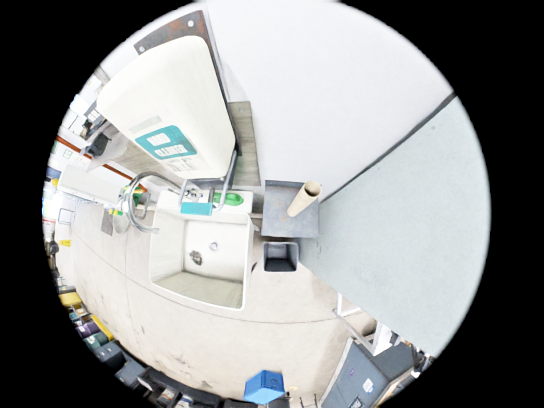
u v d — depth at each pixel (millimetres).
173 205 561
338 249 448
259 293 1245
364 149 244
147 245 1359
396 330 106
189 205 220
